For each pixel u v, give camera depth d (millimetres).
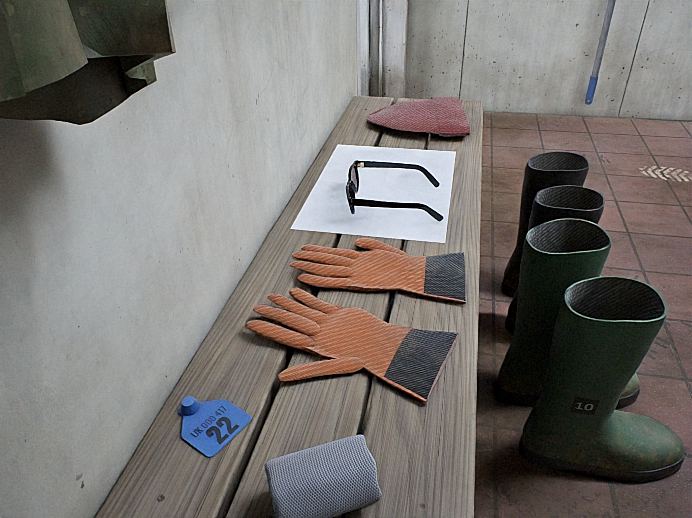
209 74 599
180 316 589
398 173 993
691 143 2163
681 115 2351
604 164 2026
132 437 518
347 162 1037
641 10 2162
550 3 2213
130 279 489
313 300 678
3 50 192
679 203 1774
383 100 1326
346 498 434
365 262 744
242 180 721
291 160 922
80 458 444
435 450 510
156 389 554
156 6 294
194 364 610
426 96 2532
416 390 560
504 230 1665
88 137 415
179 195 561
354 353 607
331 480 431
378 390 572
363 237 819
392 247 777
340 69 1208
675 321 1309
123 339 488
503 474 985
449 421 537
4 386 359
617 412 971
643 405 1105
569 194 1120
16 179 352
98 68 337
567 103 2420
